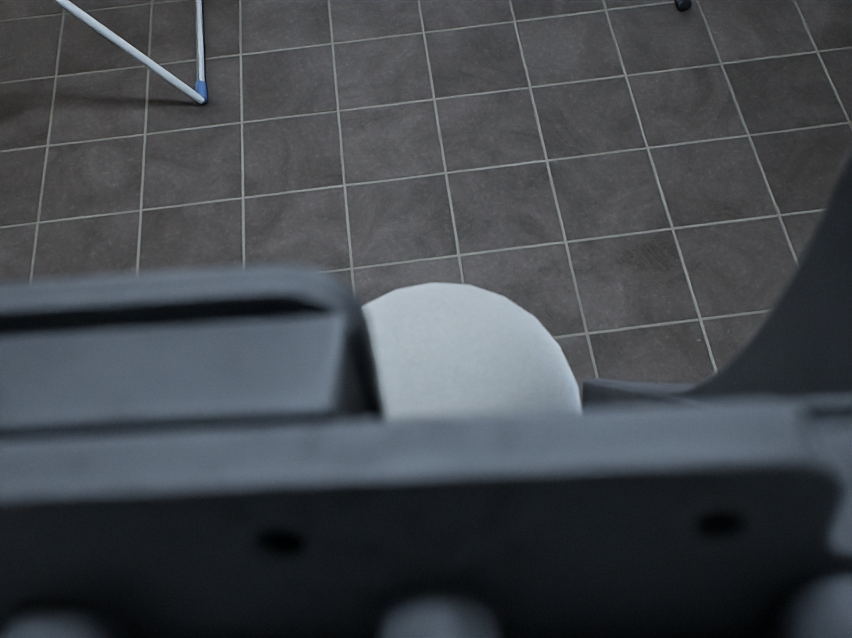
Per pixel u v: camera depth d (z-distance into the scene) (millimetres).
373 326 150
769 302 1276
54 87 1558
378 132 1470
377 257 1348
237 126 1491
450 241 1356
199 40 1570
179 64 1569
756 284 1292
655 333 1261
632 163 1412
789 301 62
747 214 1353
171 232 1390
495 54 1543
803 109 1448
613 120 1457
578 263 1325
